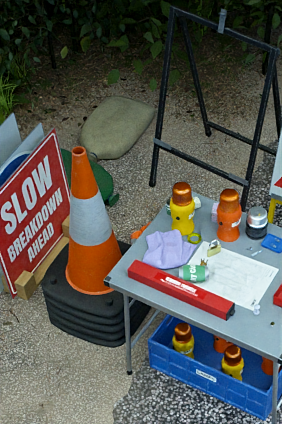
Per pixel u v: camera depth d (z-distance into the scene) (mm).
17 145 4318
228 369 3976
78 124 5056
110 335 4159
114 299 4044
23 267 4332
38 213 4281
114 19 4788
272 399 3728
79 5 5225
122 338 4221
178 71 4853
